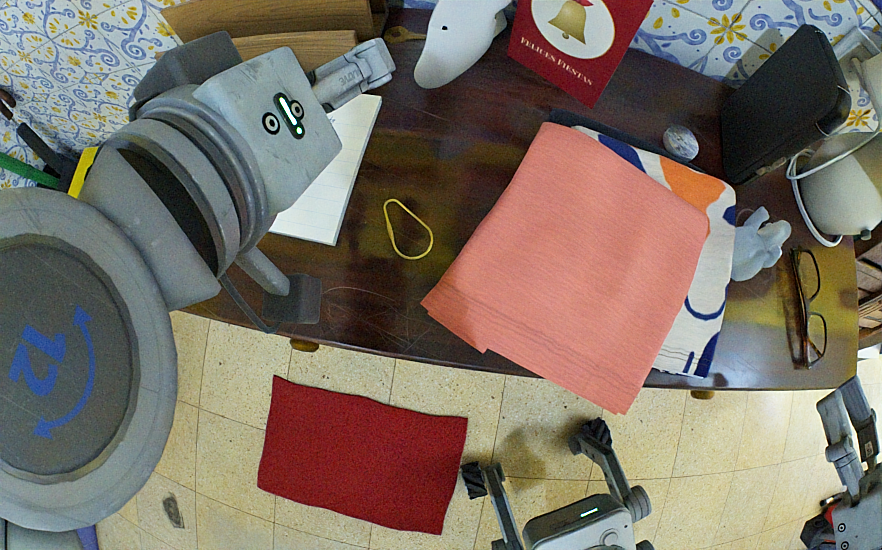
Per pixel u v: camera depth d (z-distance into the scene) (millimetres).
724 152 308
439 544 975
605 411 1047
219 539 962
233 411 1056
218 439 1037
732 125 294
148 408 60
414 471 1018
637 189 273
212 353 1092
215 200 92
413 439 1038
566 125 306
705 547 924
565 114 308
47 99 479
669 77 339
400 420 1046
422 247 303
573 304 270
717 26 269
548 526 675
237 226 104
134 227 68
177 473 1007
